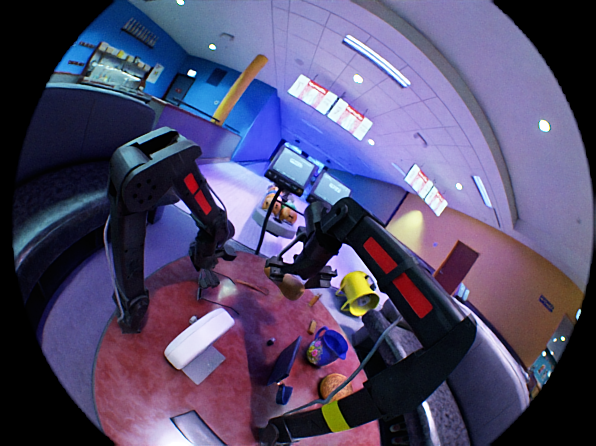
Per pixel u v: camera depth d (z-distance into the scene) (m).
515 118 0.841
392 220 7.758
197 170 0.236
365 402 0.121
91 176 0.506
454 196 4.078
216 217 0.376
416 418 0.403
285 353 0.417
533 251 1.685
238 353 0.383
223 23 1.850
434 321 0.120
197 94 4.728
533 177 1.107
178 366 0.195
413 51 1.169
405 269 0.167
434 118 2.125
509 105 0.795
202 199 0.291
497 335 1.694
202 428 0.134
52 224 0.175
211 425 0.160
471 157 2.138
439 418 0.334
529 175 1.191
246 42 2.574
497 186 1.992
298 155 1.302
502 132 1.272
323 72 2.854
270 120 7.801
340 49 1.894
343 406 0.135
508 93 0.670
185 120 2.049
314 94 3.177
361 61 1.954
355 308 1.870
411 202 7.089
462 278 3.682
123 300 0.206
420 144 3.250
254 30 2.028
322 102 3.260
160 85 3.918
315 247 0.315
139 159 0.139
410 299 0.151
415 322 0.135
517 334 1.252
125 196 0.127
